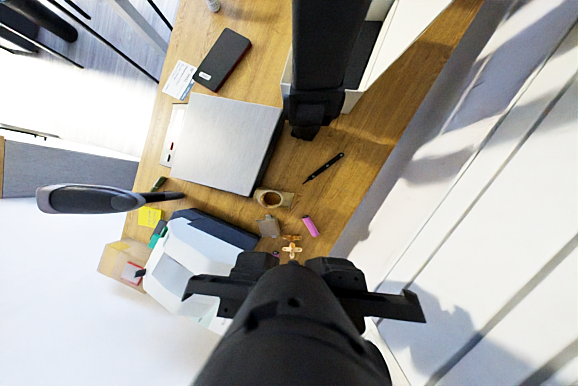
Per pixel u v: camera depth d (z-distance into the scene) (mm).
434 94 292
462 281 97
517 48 177
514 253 83
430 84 231
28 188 667
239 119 242
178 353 285
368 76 194
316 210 289
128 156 1178
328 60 101
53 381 217
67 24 1222
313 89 127
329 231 291
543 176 86
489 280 87
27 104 1489
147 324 318
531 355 65
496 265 87
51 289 335
